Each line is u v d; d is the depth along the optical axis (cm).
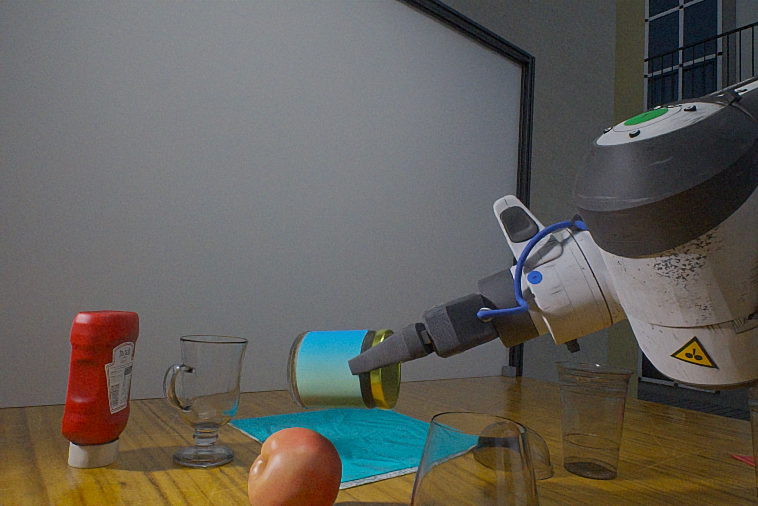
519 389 121.0
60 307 77.3
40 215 76.0
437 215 128.8
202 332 90.8
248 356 96.1
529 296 38.5
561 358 190.6
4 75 73.7
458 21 131.3
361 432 72.5
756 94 27.5
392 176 119.8
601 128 213.4
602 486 57.3
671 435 84.2
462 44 136.5
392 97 120.4
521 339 41.0
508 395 111.9
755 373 28.1
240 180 96.1
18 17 74.9
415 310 123.2
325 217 107.8
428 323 37.9
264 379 98.0
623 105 225.8
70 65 79.0
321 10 108.5
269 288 99.2
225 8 95.1
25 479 48.1
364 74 115.3
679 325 28.4
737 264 25.8
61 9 78.4
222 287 93.3
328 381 43.6
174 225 88.3
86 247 79.7
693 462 69.2
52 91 77.4
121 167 83.2
